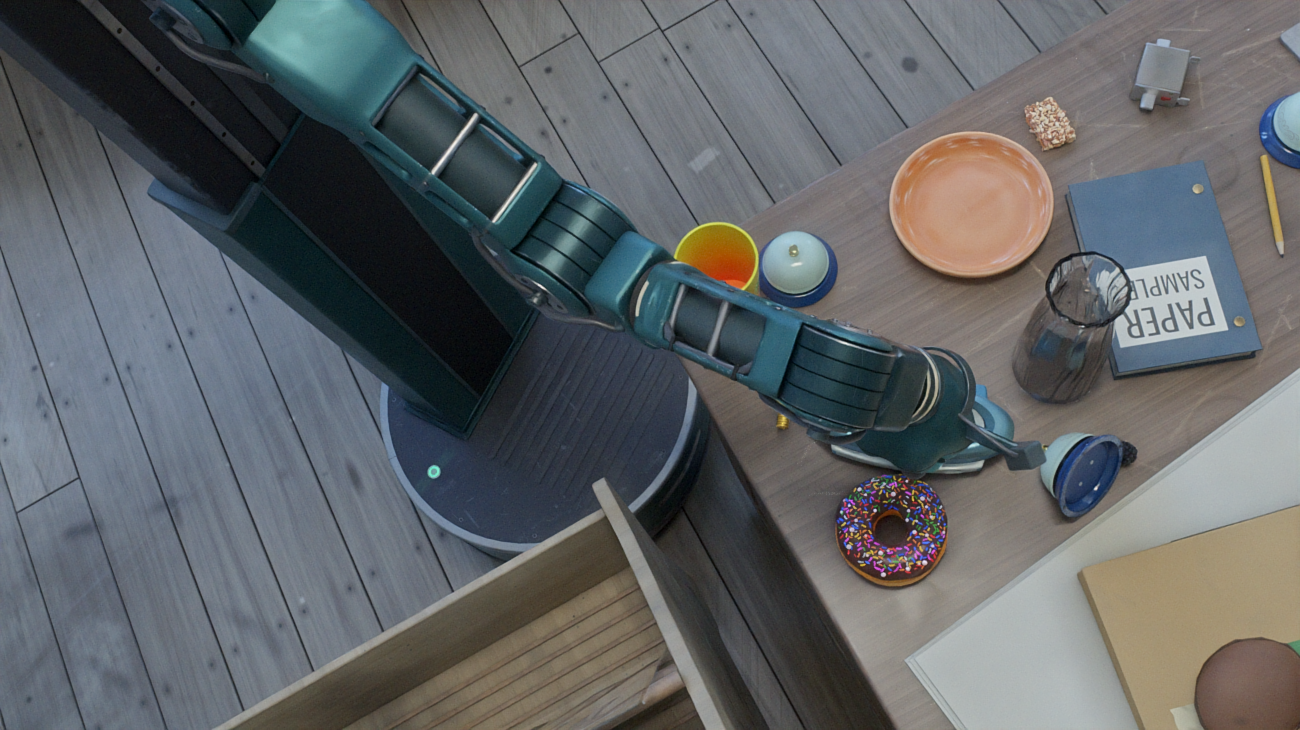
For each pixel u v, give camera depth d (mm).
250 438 2355
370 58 904
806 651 2036
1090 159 1271
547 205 978
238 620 2241
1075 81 1302
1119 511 1147
